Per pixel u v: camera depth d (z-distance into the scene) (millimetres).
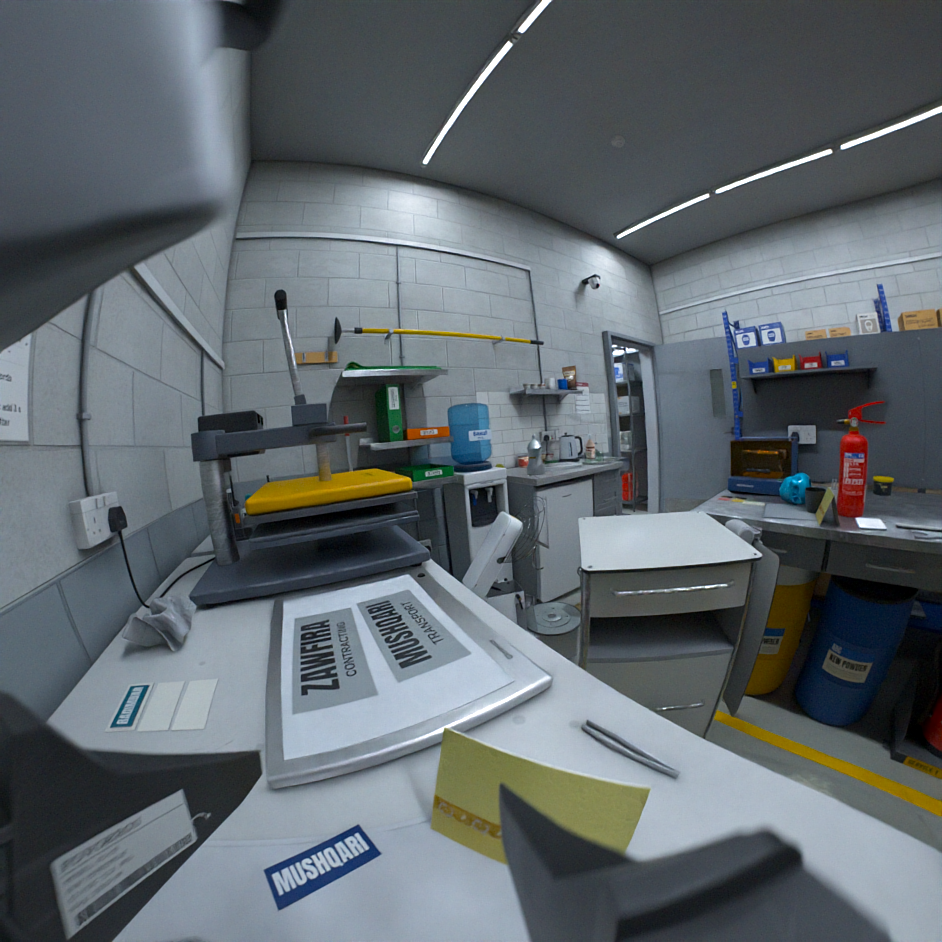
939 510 407
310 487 669
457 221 2209
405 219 1997
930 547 319
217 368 1398
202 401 1133
